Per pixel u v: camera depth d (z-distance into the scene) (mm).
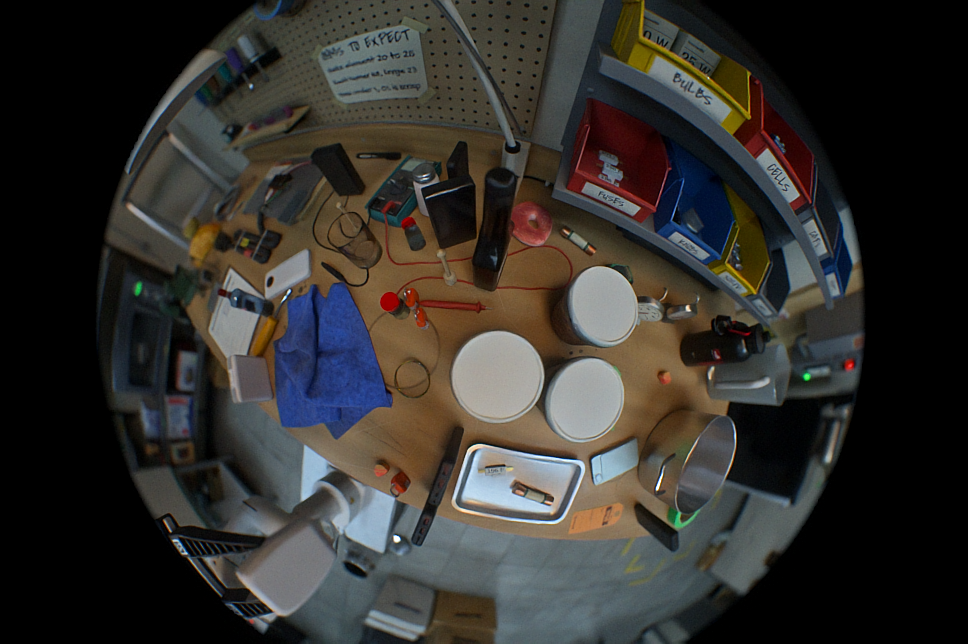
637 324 384
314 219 438
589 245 397
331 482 392
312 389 333
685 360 355
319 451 331
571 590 833
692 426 254
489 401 250
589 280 280
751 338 192
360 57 206
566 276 404
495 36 167
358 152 486
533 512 308
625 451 322
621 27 74
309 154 481
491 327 384
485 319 387
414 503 316
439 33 169
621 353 374
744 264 241
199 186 609
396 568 912
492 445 343
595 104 233
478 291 397
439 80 269
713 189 224
